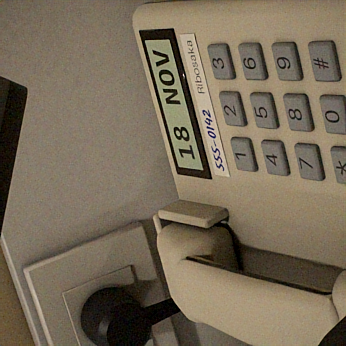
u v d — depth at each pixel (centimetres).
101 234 58.1
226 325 42.9
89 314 56.1
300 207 42.0
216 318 43.5
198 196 48.1
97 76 56.4
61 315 57.1
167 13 44.4
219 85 43.2
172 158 48.6
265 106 40.7
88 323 55.9
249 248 46.3
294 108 39.3
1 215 6.8
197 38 43.1
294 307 38.8
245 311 41.0
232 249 46.7
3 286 58.4
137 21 46.4
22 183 55.8
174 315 60.9
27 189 55.9
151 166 58.7
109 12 56.1
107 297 56.1
